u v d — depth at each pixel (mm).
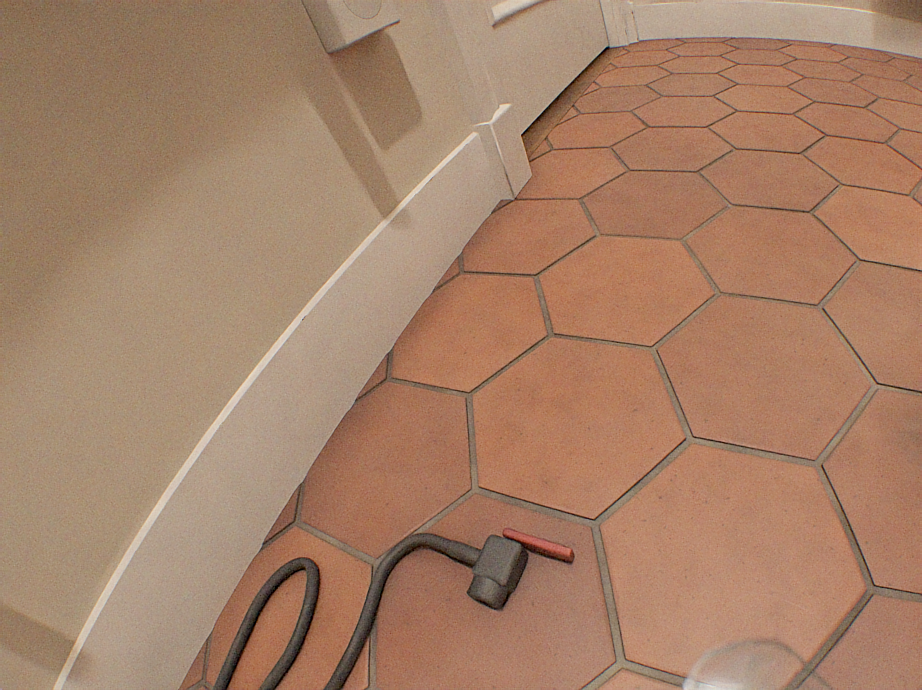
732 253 401
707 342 347
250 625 302
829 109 539
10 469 185
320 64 318
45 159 172
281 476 366
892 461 238
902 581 194
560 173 593
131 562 254
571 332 398
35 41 137
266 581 320
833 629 197
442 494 336
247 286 316
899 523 214
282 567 324
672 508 276
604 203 514
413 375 424
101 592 240
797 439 274
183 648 292
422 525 326
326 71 325
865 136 469
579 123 695
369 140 386
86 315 218
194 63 231
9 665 172
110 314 232
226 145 273
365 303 418
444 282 504
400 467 363
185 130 243
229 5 234
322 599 308
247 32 255
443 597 286
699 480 282
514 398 371
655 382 339
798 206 415
